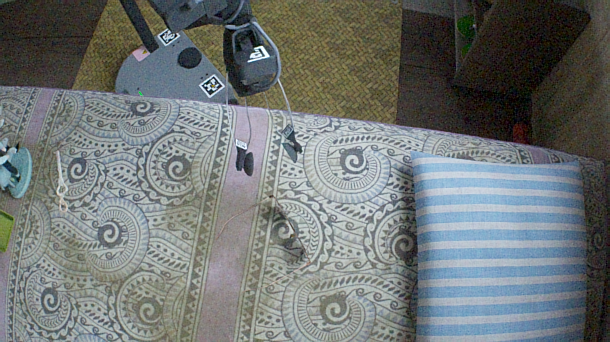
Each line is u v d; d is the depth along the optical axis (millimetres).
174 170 859
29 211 834
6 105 919
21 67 1576
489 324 657
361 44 1563
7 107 917
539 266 681
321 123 896
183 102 926
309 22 1596
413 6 1623
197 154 870
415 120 1471
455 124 1466
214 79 1342
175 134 883
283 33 1581
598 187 838
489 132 1456
